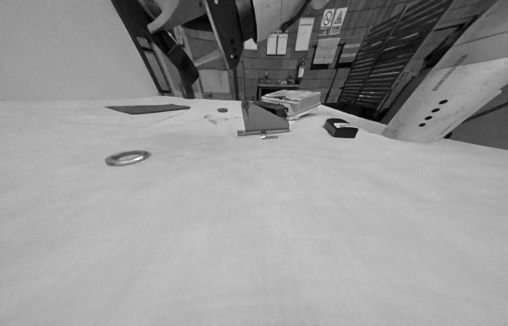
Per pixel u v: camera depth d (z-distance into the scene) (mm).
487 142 1067
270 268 115
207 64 299
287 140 367
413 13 2172
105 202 174
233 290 104
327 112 715
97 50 717
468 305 113
